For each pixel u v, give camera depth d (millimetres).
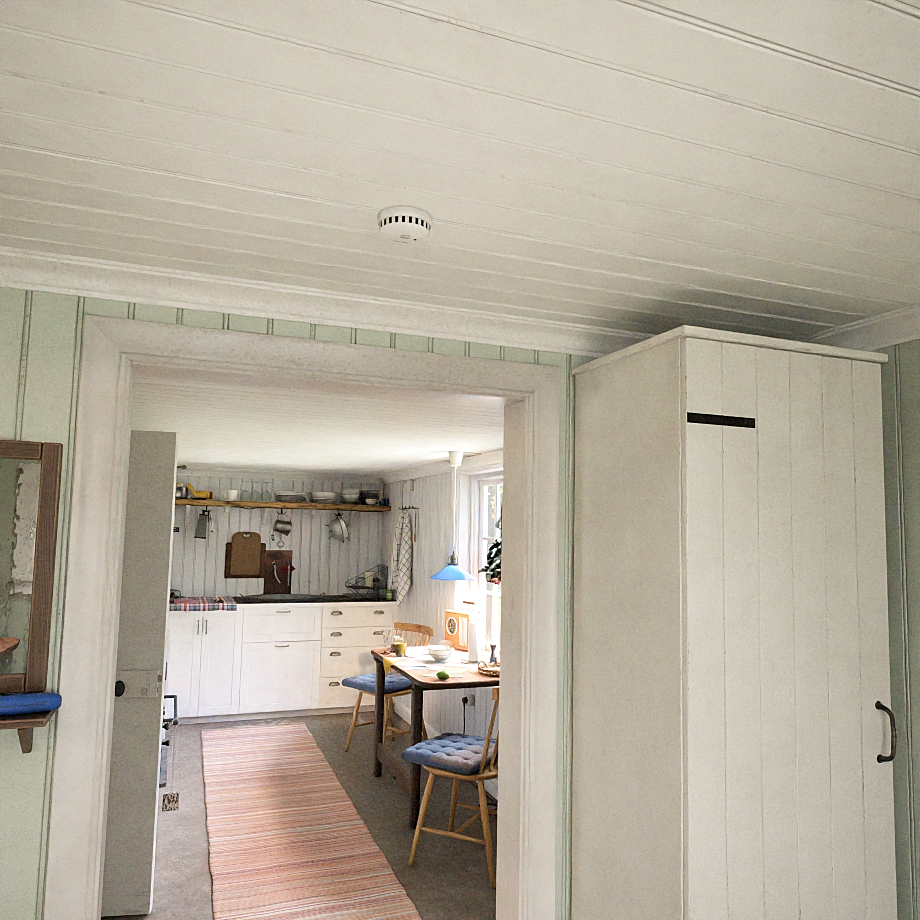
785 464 1771
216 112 1068
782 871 1677
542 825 2022
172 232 1514
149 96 1032
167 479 3001
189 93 1023
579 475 2105
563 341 2156
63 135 1143
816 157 1159
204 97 1032
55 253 1646
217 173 1256
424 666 4054
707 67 941
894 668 1948
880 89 979
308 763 4723
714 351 1720
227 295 1817
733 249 1547
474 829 3754
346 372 1924
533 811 2015
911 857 1881
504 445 2238
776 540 1743
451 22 868
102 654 1670
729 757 1648
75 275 1697
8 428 1649
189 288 1782
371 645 6119
